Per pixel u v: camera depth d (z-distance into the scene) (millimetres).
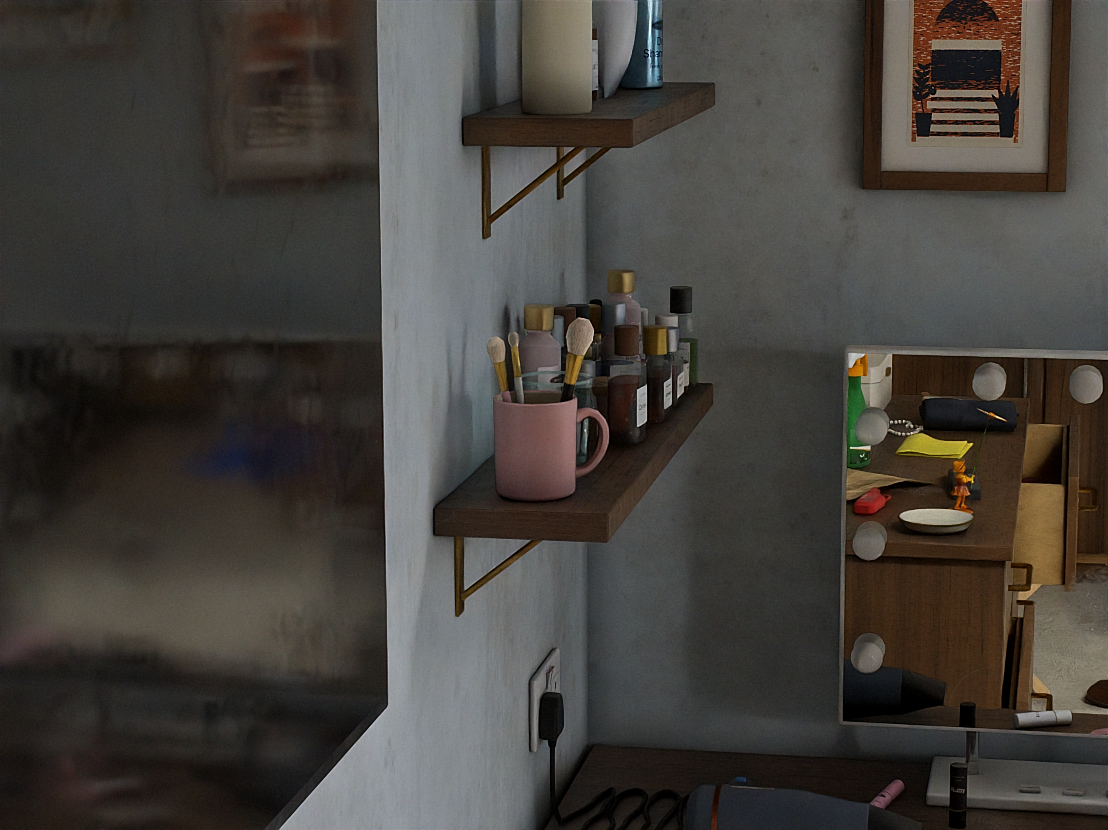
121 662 1552
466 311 2663
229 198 1724
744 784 3090
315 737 1963
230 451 1743
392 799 2427
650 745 3410
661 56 3042
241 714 1783
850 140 3222
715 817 2941
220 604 1732
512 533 2535
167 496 1623
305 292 1902
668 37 3242
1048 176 3162
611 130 2589
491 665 2832
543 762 3135
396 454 2403
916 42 3170
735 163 3254
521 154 2904
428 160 2488
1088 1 3140
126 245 1539
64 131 1440
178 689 1654
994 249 3213
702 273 3287
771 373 3293
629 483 2652
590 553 3379
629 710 3407
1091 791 3156
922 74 3175
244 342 1765
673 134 3263
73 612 1475
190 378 1659
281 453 1856
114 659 1541
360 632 2080
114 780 1547
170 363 1621
